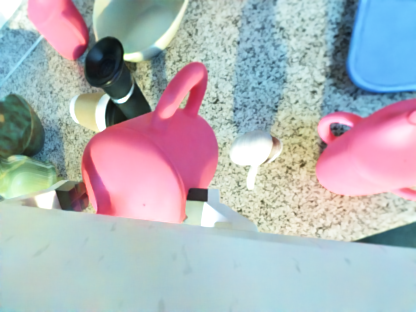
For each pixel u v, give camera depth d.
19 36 0.393
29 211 0.069
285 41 0.249
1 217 0.066
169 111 0.084
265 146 0.213
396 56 0.210
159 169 0.086
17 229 0.060
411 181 0.153
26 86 0.429
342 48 0.228
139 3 0.311
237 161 0.247
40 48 0.410
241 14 0.267
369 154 0.160
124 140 0.088
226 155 0.279
